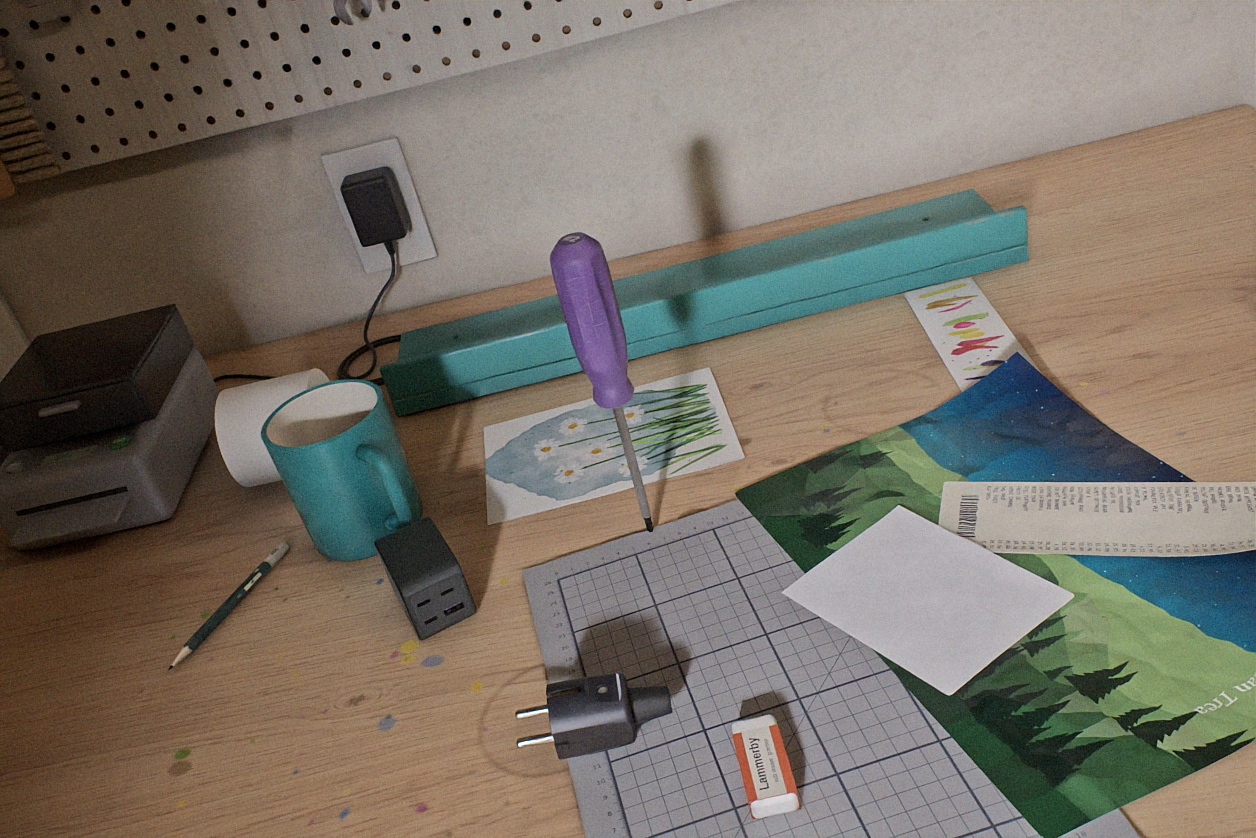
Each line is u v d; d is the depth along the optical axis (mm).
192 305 1117
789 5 994
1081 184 998
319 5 959
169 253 1090
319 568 803
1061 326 831
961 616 622
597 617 690
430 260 1100
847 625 636
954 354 831
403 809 609
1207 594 600
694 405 858
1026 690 574
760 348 904
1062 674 579
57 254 1087
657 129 1044
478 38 976
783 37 1007
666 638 661
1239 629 575
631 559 726
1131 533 647
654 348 929
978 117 1049
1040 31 1013
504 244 1094
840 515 713
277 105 999
